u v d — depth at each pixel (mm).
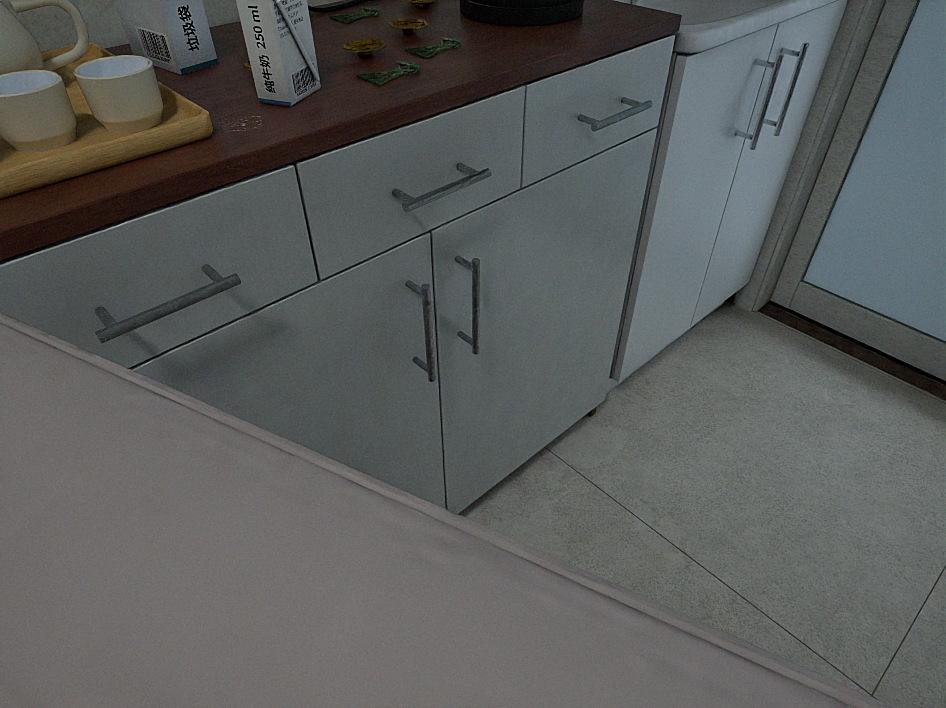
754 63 1107
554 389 1220
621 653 146
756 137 1166
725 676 143
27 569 161
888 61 1325
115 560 162
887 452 1384
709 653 149
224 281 563
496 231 856
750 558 1194
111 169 535
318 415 793
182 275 574
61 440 192
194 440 196
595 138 906
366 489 187
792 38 1160
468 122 722
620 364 1378
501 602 155
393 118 648
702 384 1549
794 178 1503
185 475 183
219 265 594
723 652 150
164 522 170
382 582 157
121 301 547
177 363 616
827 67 1344
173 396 218
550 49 782
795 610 1117
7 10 605
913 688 1018
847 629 1091
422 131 682
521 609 153
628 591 167
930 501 1288
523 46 792
